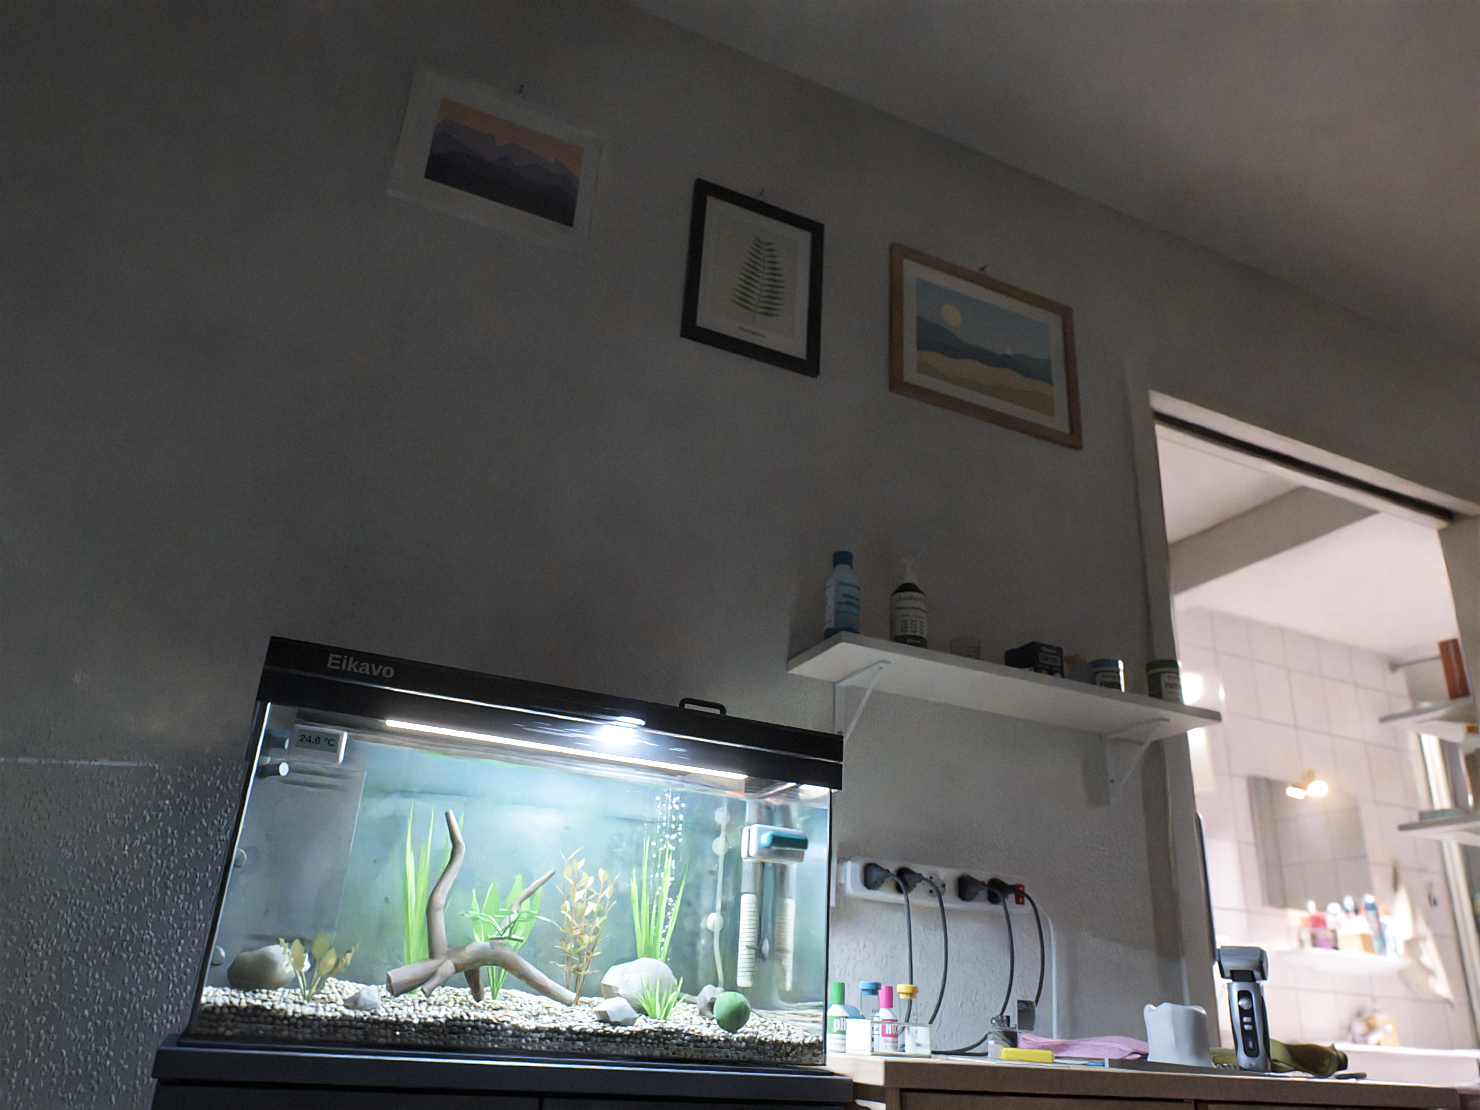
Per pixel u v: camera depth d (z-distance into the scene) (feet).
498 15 5.980
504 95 5.741
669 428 5.534
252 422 4.645
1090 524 6.583
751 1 6.369
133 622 4.189
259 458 4.606
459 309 5.255
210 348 4.677
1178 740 6.234
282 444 4.668
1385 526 10.717
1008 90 6.860
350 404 4.858
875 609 5.694
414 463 4.892
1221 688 14.201
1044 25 6.406
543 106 5.827
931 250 6.813
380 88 5.493
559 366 5.383
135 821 3.968
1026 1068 3.648
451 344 5.173
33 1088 3.588
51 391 4.346
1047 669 5.528
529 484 5.097
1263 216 7.760
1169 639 6.480
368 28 5.586
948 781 5.522
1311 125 6.977
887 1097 3.477
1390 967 13.273
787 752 3.892
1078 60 6.620
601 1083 3.213
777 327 6.040
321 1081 2.917
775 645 5.364
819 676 5.348
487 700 3.497
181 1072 2.794
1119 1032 5.445
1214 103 6.861
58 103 4.760
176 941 3.896
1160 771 6.148
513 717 3.520
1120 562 6.582
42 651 4.026
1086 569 6.441
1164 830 6.014
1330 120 6.931
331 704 3.298
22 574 4.084
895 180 6.893
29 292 4.439
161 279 4.688
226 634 4.315
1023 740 5.812
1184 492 11.661
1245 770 13.880
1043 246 7.293
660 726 3.718
